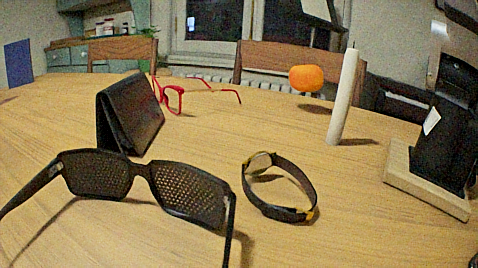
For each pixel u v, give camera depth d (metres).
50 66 1.438
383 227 0.143
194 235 0.142
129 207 0.160
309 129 0.314
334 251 0.128
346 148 0.265
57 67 1.378
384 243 0.128
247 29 1.285
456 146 0.144
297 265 0.121
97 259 0.115
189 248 0.132
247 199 0.176
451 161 0.152
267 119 0.339
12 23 1.007
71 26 1.512
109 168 0.158
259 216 0.160
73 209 0.150
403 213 0.154
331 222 0.152
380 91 0.817
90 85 0.529
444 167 0.159
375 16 0.900
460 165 0.143
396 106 0.801
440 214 0.144
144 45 0.743
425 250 0.112
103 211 0.153
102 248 0.123
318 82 0.339
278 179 0.202
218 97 0.435
